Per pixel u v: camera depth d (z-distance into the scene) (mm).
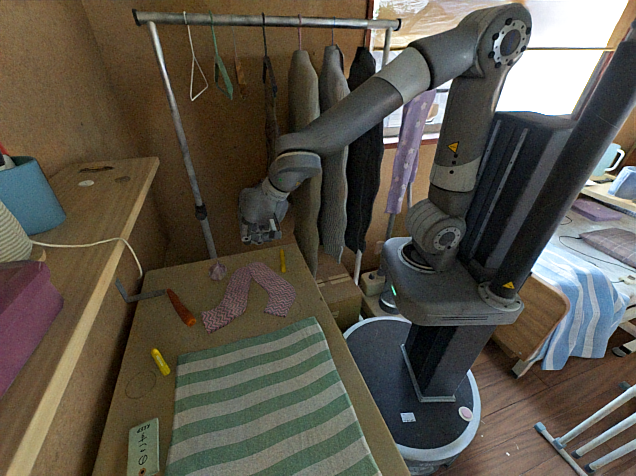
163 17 687
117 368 630
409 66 441
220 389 534
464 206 614
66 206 416
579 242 1656
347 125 469
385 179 1557
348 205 1044
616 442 1125
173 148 1124
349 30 1090
